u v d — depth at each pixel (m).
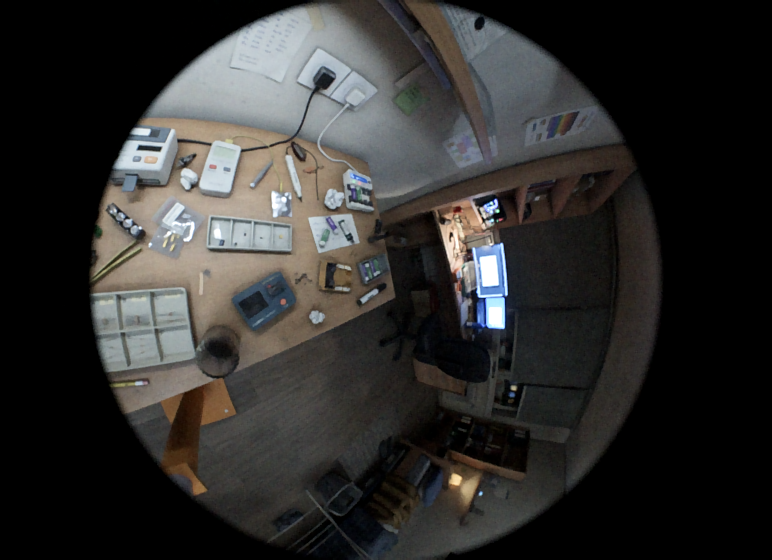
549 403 1.390
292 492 0.704
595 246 0.940
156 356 0.132
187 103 0.122
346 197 0.458
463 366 1.044
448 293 2.144
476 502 1.012
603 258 0.895
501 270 1.446
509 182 0.700
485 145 0.230
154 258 0.145
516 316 1.673
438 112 0.342
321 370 1.129
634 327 0.529
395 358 1.748
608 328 0.880
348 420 1.240
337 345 1.261
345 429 1.200
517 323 1.678
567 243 1.152
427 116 0.359
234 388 0.680
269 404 0.808
